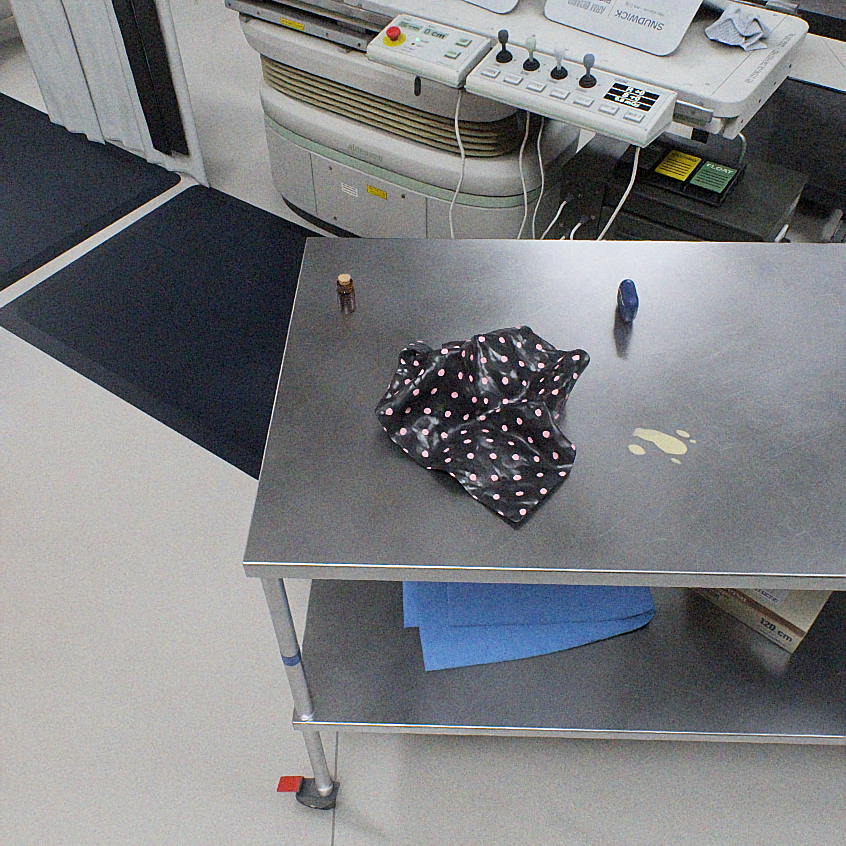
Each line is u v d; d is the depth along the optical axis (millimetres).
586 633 1372
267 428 2228
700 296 1251
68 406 2303
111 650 1823
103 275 2661
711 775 1639
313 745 1358
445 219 2469
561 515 991
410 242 1344
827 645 1357
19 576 1948
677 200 2161
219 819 1592
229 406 2282
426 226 2518
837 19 2313
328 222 2764
